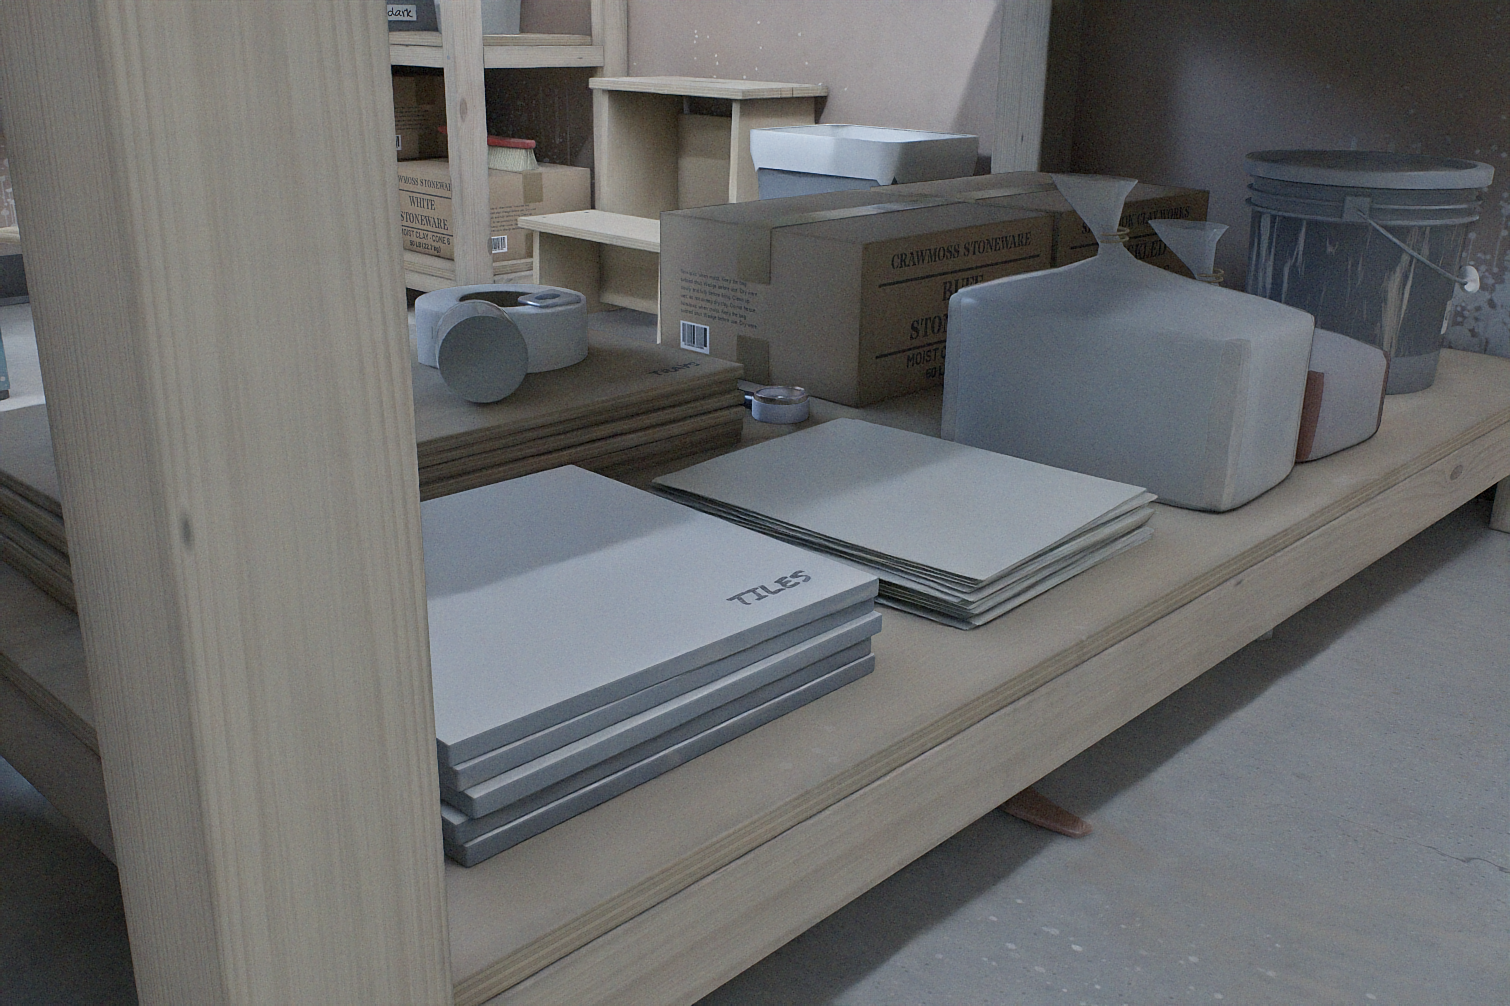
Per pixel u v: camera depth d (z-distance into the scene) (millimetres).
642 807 714
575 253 2640
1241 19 1977
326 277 437
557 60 2722
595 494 975
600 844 681
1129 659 973
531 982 616
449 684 698
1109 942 970
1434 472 1364
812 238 1430
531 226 2547
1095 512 1041
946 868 1051
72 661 860
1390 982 935
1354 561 1259
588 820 701
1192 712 1295
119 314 408
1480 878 1050
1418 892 1032
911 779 803
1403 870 1059
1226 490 1138
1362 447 1341
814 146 2192
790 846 733
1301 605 1189
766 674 784
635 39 2824
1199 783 1174
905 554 952
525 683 700
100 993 903
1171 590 999
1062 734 926
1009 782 889
